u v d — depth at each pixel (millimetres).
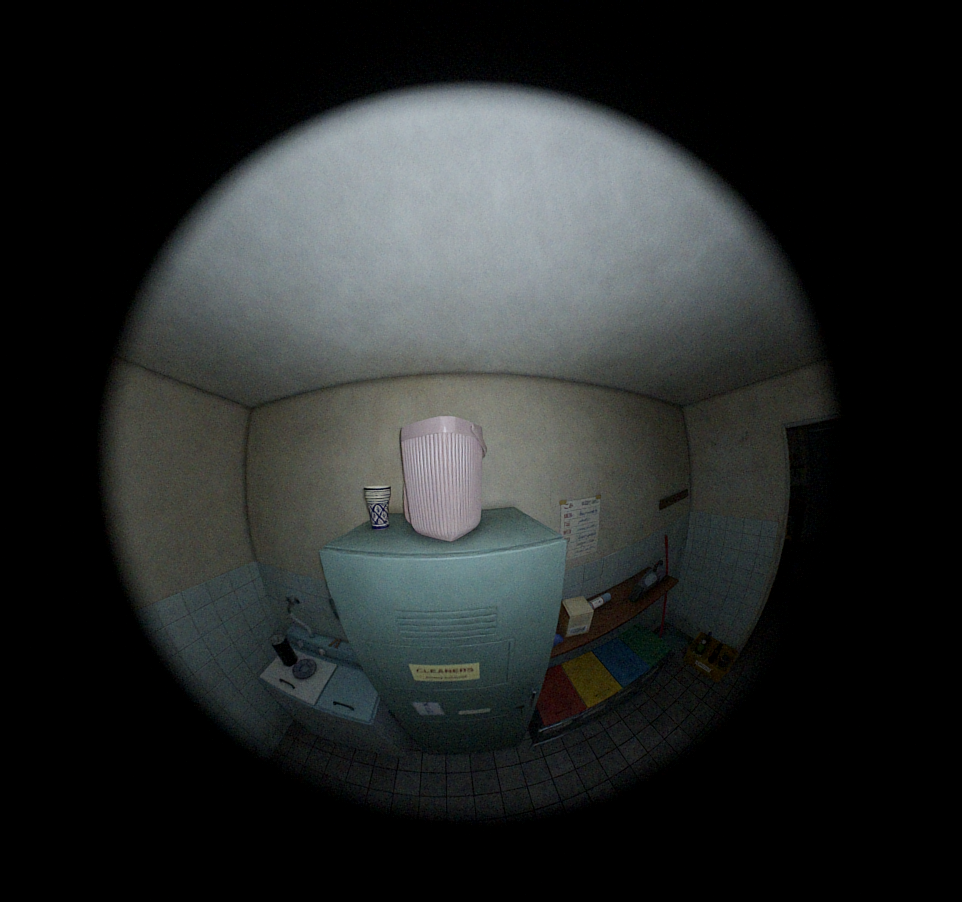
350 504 677
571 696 356
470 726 238
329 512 660
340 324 369
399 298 338
